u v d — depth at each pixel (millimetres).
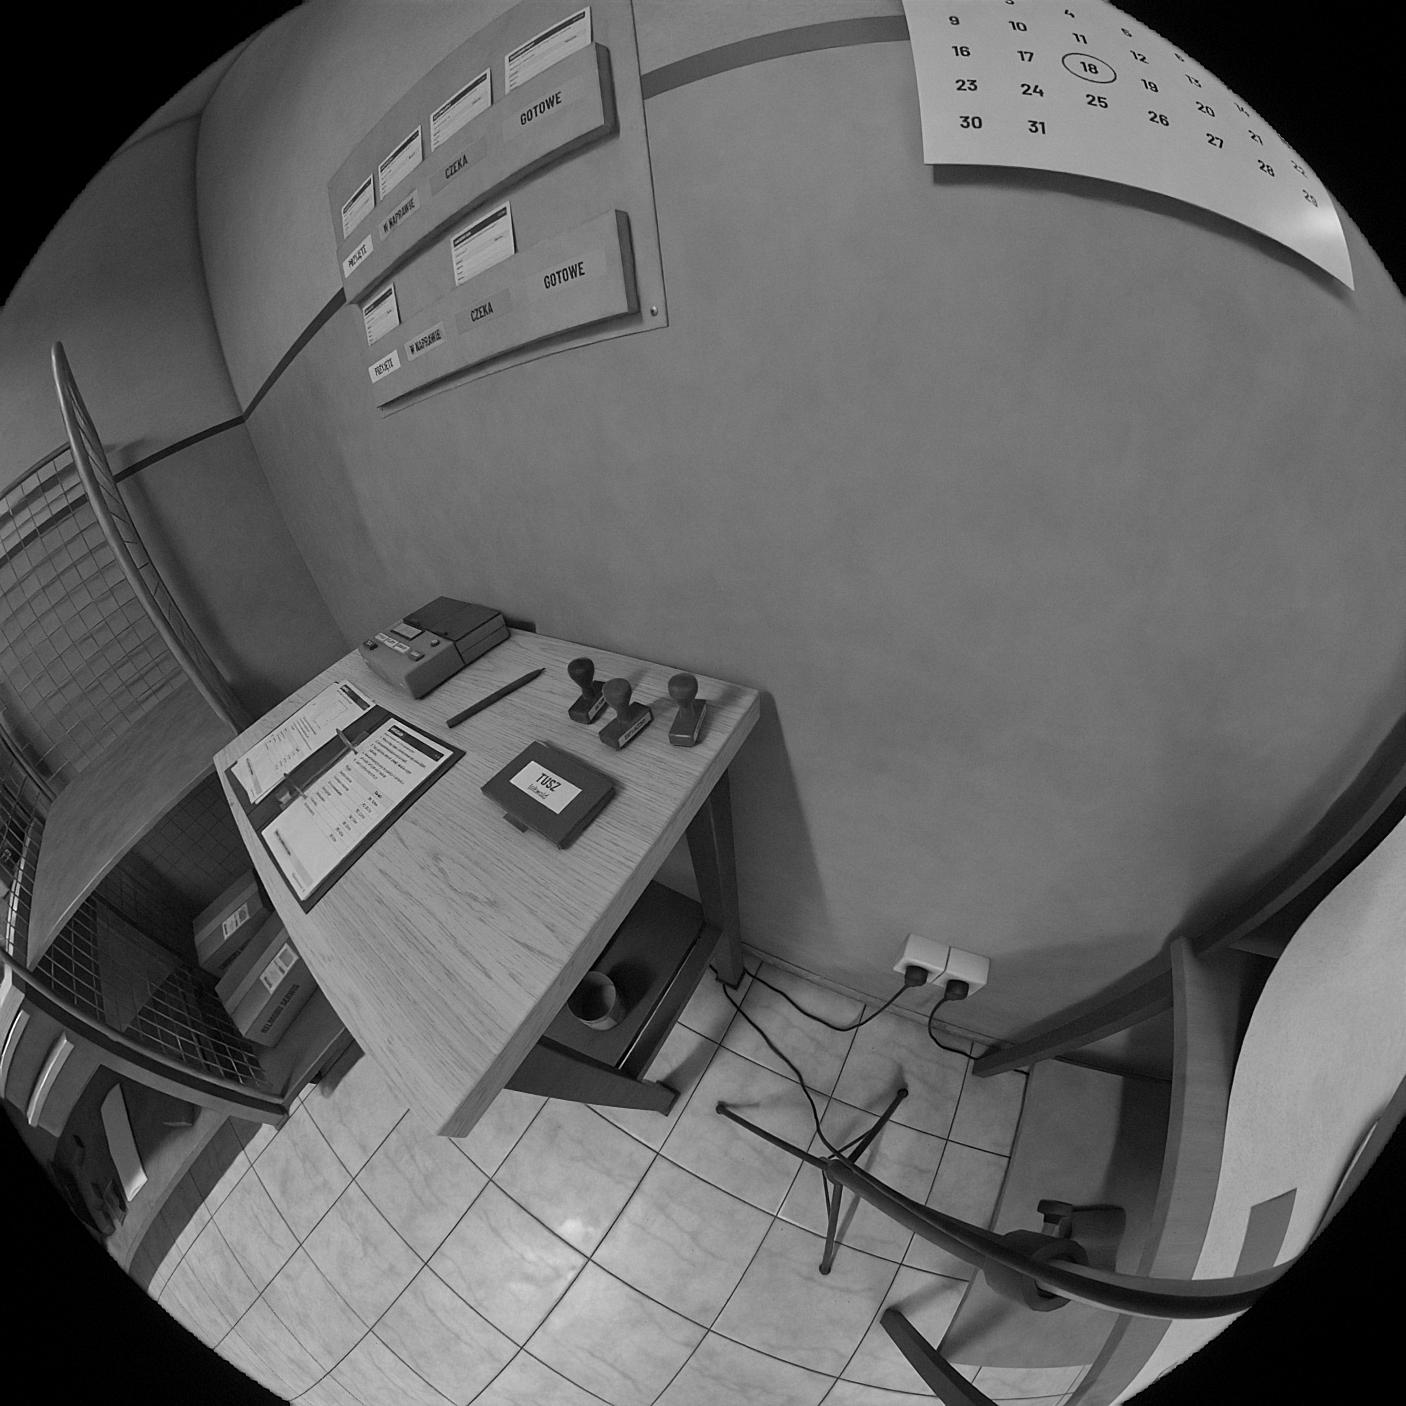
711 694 480
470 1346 342
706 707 452
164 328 486
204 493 795
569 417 400
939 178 154
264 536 1002
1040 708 346
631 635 562
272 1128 658
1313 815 214
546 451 441
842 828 590
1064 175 116
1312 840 222
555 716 475
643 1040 637
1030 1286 78
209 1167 484
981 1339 241
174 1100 482
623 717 423
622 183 226
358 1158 663
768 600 430
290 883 315
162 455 645
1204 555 203
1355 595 130
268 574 1048
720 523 402
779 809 634
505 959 273
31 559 371
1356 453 89
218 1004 908
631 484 420
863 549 350
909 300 217
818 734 506
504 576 621
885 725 450
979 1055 821
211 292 535
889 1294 449
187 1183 401
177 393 613
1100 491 227
